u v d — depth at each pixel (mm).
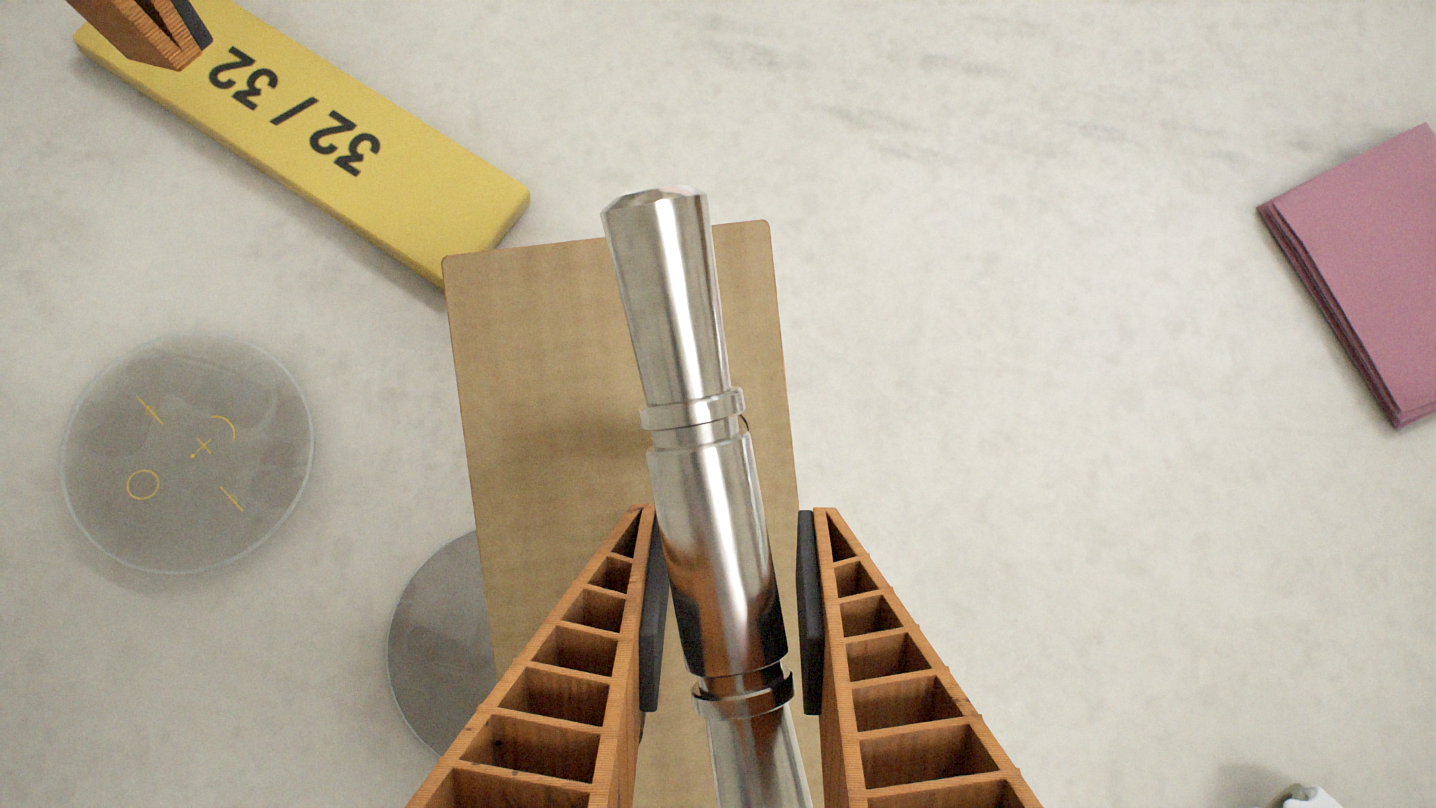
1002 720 361
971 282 401
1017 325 397
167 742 349
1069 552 376
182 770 347
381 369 384
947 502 379
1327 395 395
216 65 402
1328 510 384
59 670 354
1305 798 339
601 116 413
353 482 373
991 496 380
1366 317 393
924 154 414
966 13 431
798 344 392
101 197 397
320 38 417
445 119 410
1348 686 368
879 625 166
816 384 389
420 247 386
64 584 361
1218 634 371
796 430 384
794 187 408
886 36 427
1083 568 375
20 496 368
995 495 381
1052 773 357
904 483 380
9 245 391
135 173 400
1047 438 387
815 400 387
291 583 364
